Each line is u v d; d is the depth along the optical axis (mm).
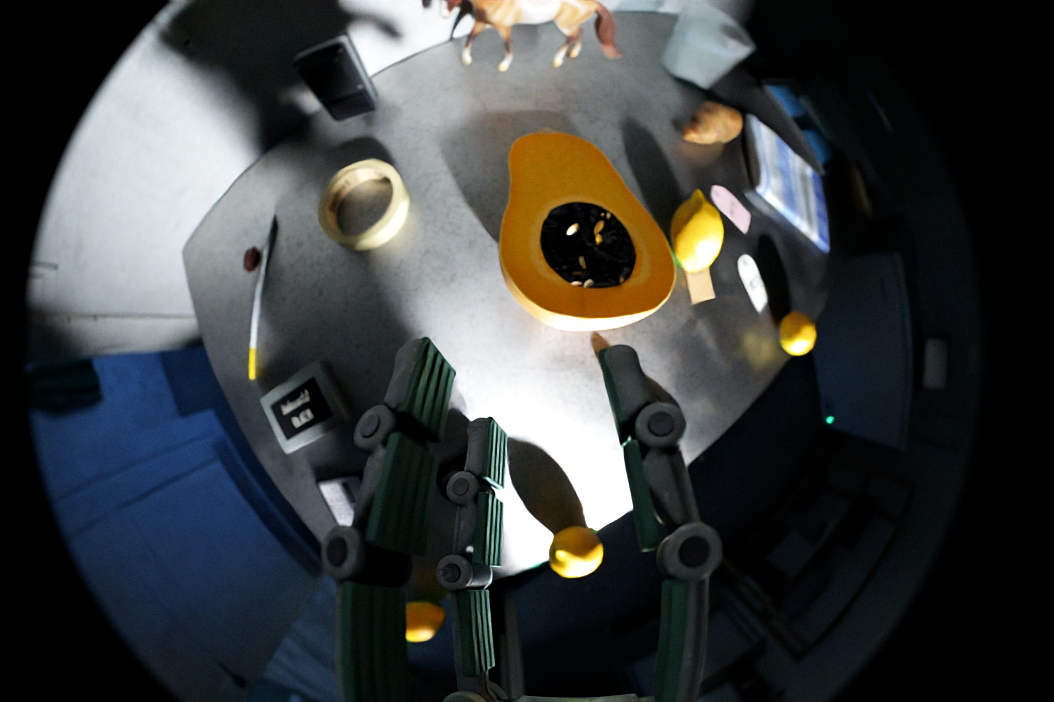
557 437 289
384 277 272
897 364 531
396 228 265
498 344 281
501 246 203
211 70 86
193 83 79
